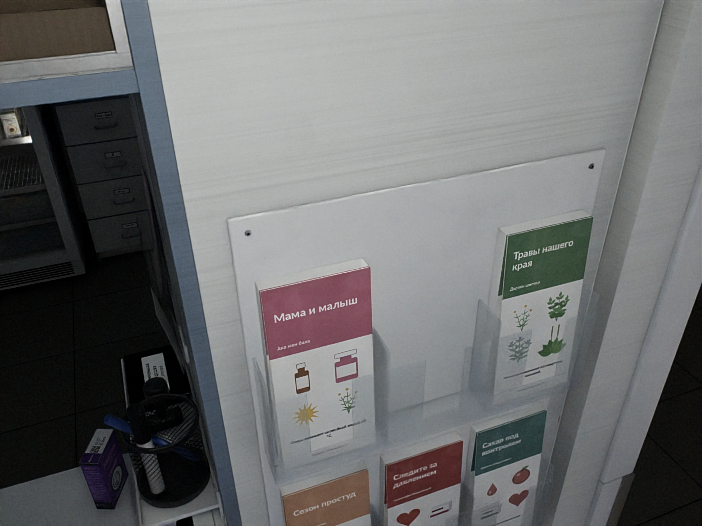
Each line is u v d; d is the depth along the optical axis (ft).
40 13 1.320
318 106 1.556
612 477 2.917
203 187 1.555
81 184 10.181
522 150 1.867
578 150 1.949
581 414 2.580
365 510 2.395
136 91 1.380
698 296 10.019
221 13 1.361
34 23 1.325
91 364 8.813
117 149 10.100
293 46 1.456
